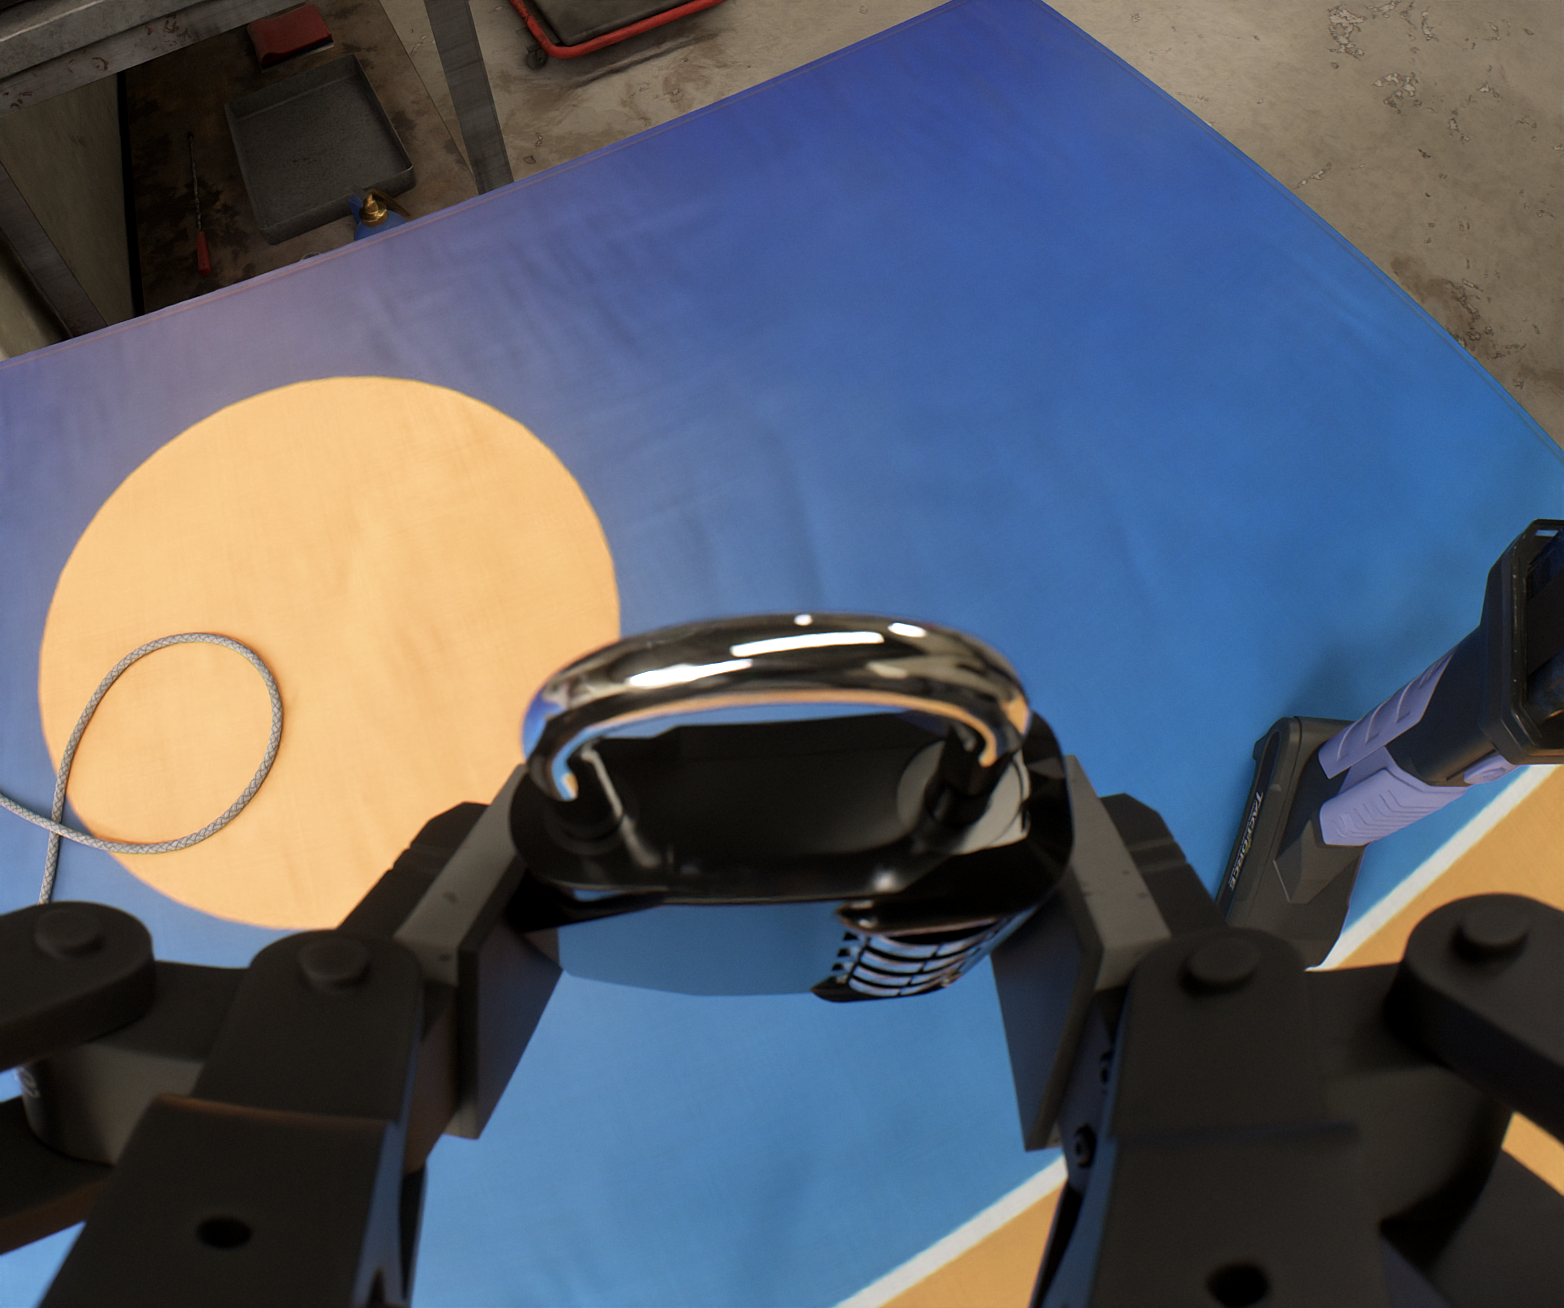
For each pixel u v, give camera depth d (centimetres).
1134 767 23.9
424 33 225.0
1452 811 15.2
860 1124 16.8
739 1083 19.5
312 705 35.4
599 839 5.3
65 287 105.9
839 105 57.1
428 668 35.9
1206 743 23.3
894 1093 17.4
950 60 57.5
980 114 53.1
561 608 36.9
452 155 158.6
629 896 5.0
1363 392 31.1
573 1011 23.2
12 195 98.3
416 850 7.2
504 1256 15.3
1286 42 149.6
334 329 52.7
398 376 49.1
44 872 29.8
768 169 54.5
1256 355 35.1
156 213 163.7
